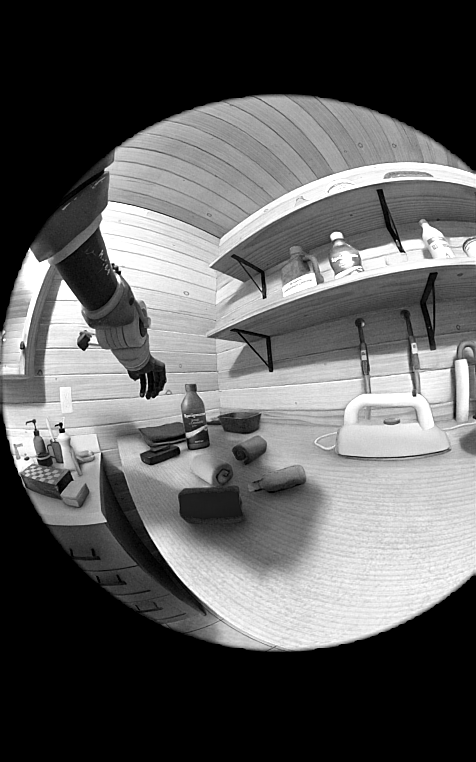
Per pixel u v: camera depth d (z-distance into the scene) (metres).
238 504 0.177
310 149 0.358
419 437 0.269
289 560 0.109
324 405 0.693
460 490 0.114
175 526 0.148
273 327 0.706
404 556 0.069
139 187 0.340
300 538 0.145
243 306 0.961
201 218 0.877
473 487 0.098
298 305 0.505
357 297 0.456
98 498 0.172
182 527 0.150
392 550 0.086
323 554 0.112
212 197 0.701
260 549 0.129
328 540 0.134
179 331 0.899
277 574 0.089
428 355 0.456
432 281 0.289
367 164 0.393
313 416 0.702
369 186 0.284
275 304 0.502
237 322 0.601
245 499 0.240
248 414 0.767
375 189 0.290
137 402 0.662
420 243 0.407
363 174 0.446
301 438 0.551
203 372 1.022
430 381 0.454
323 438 0.522
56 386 0.287
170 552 0.095
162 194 0.508
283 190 0.733
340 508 0.192
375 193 0.309
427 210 0.287
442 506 0.110
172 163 0.285
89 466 0.289
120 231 0.471
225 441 0.571
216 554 0.113
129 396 0.630
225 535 0.150
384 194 0.300
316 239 0.620
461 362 0.334
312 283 0.525
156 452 0.375
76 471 0.216
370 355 0.584
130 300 0.133
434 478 0.177
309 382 0.734
